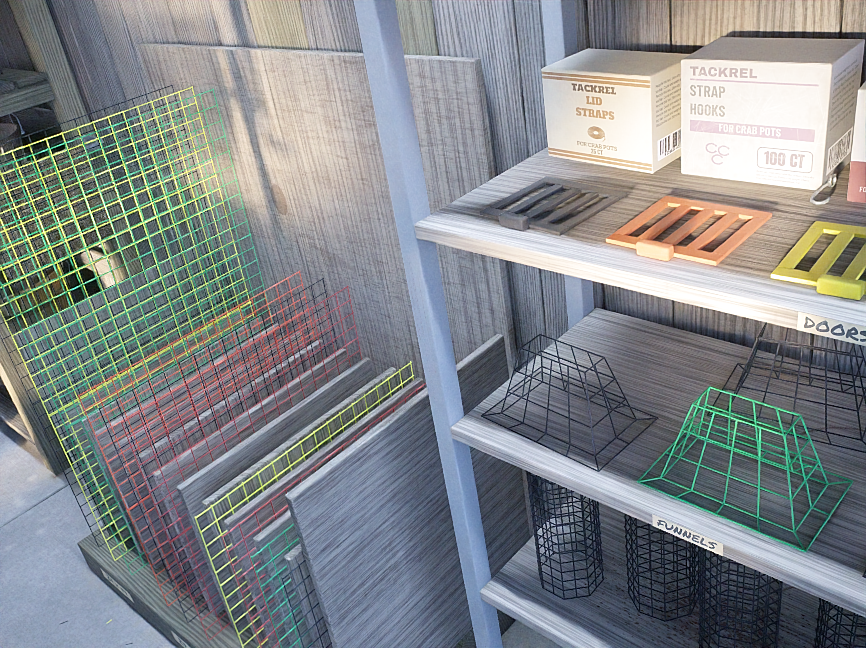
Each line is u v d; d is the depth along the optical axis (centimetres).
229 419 202.4
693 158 108.8
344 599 151.9
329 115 173.7
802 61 94.9
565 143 121.1
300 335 224.8
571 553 149.4
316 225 196.1
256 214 212.0
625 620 135.4
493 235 103.4
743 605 134.4
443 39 150.0
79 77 253.6
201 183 223.5
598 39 129.1
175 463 182.9
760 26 111.8
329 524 144.0
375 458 148.8
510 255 100.8
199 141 213.9
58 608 226.9
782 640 127.8
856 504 101.6
